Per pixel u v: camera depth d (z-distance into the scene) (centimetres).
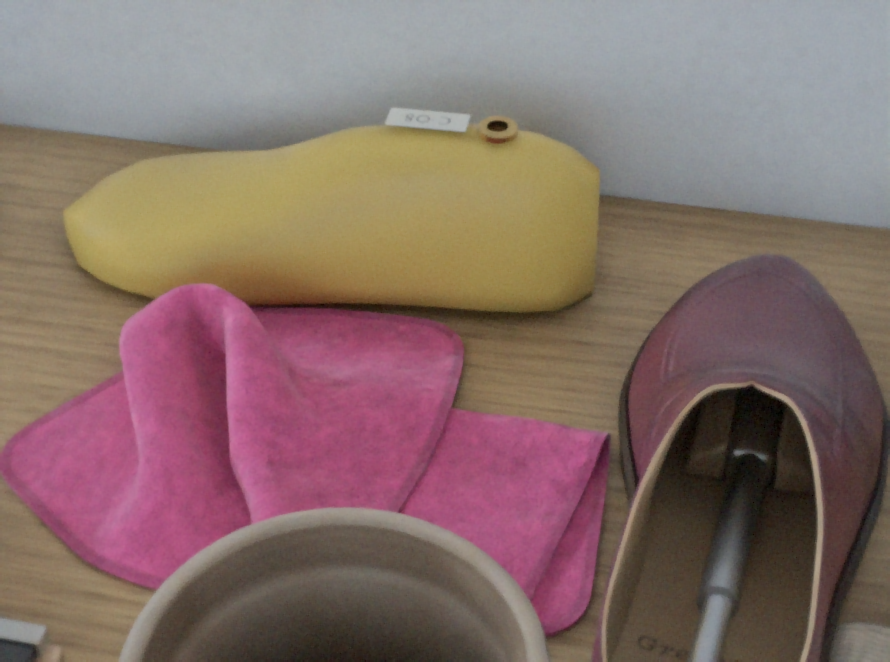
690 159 76.1
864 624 57.2
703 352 62.7
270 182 70.4
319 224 69.8
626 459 63.9
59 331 71.5
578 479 63.9
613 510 63.3
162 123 81.4
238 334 65.6
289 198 69.9
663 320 67.2
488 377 69.0
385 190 68.9
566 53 74.1
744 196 76.7
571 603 59.7
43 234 76.6
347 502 62.6
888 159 73.9
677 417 56.5
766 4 70.6
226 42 77.7
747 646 55.3
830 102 72.8
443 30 74.8
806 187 75.7
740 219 76.7
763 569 58.6
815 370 61.9
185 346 67.1
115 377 69.0
